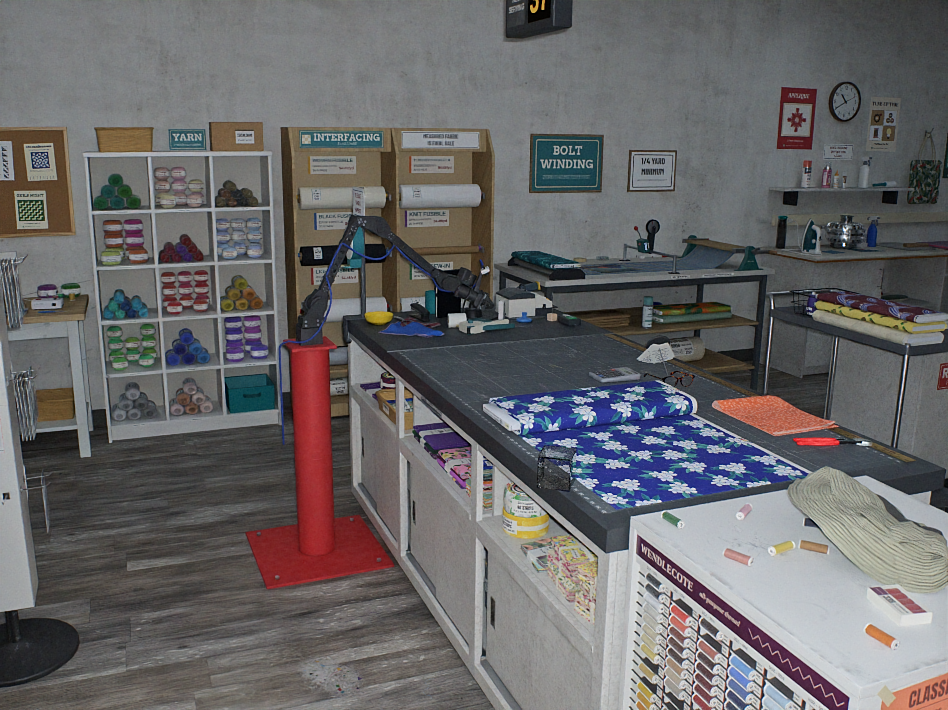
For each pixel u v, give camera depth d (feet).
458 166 18.456
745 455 7.212
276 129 16.996
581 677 6.632
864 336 12.201
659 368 9.929
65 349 16.496
